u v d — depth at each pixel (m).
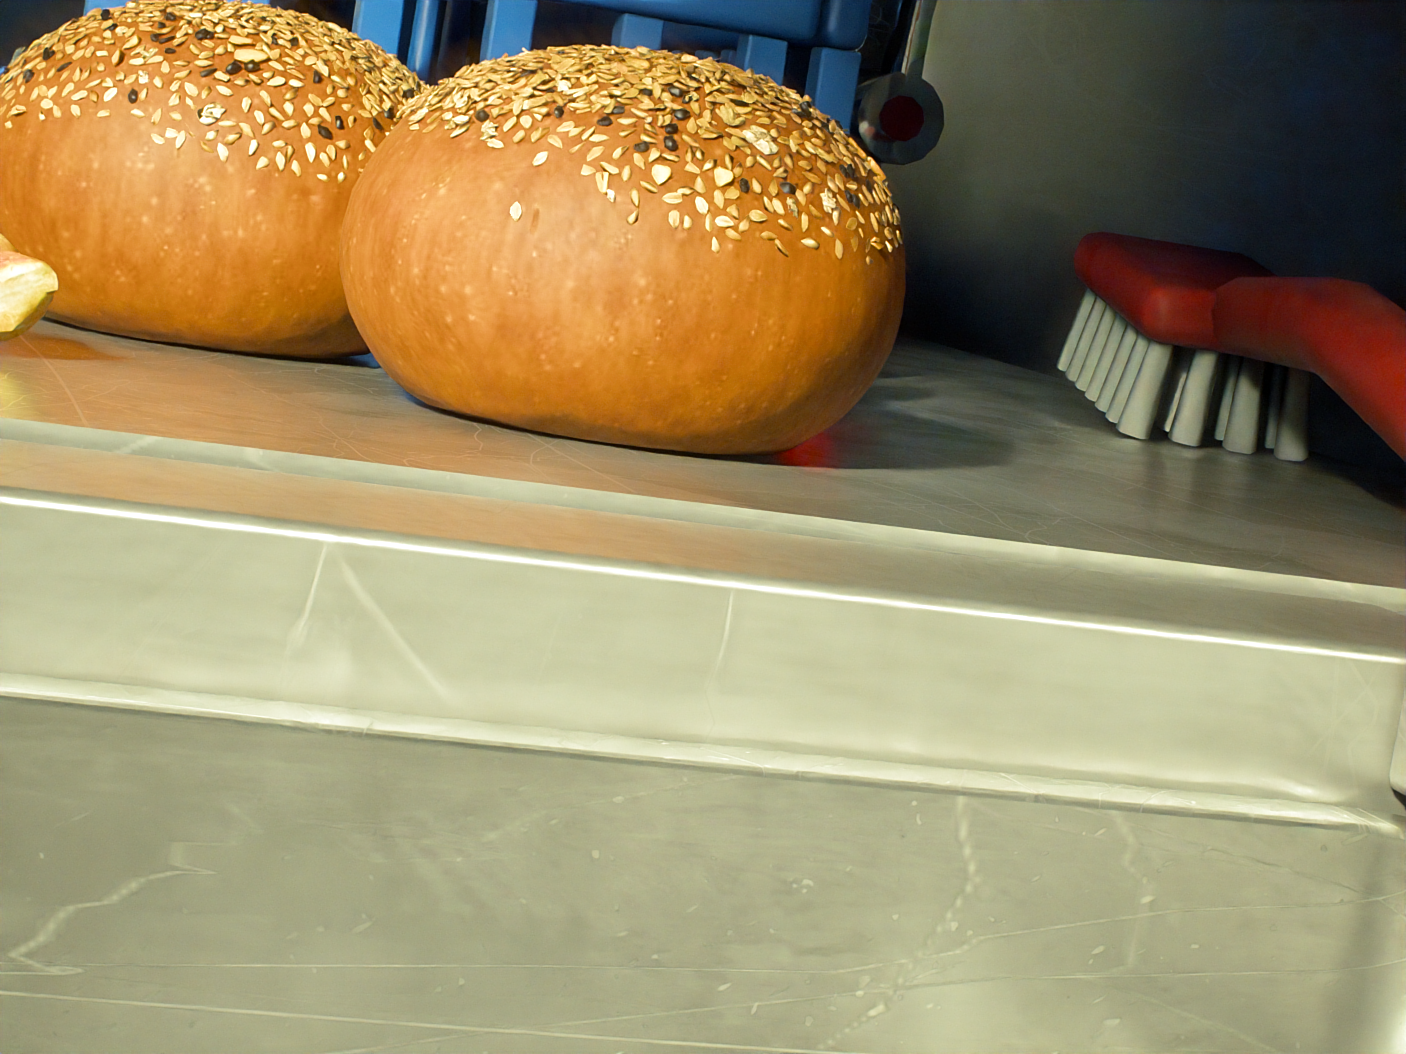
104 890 0.309
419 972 0.319
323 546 0.323
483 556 0.328
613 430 0.439
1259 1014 0.346
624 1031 0.326
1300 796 0.359
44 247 0.493
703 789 0.324
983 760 0.347
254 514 0.323
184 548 0.319
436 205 0.433
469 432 0.433
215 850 0.311
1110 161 0.855
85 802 0.307
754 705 0.339
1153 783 0.354
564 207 0.425
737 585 0.336
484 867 0.319
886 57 0.846
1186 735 0.354
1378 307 0.551
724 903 0.327
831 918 0.330
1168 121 0.817
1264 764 0.357
